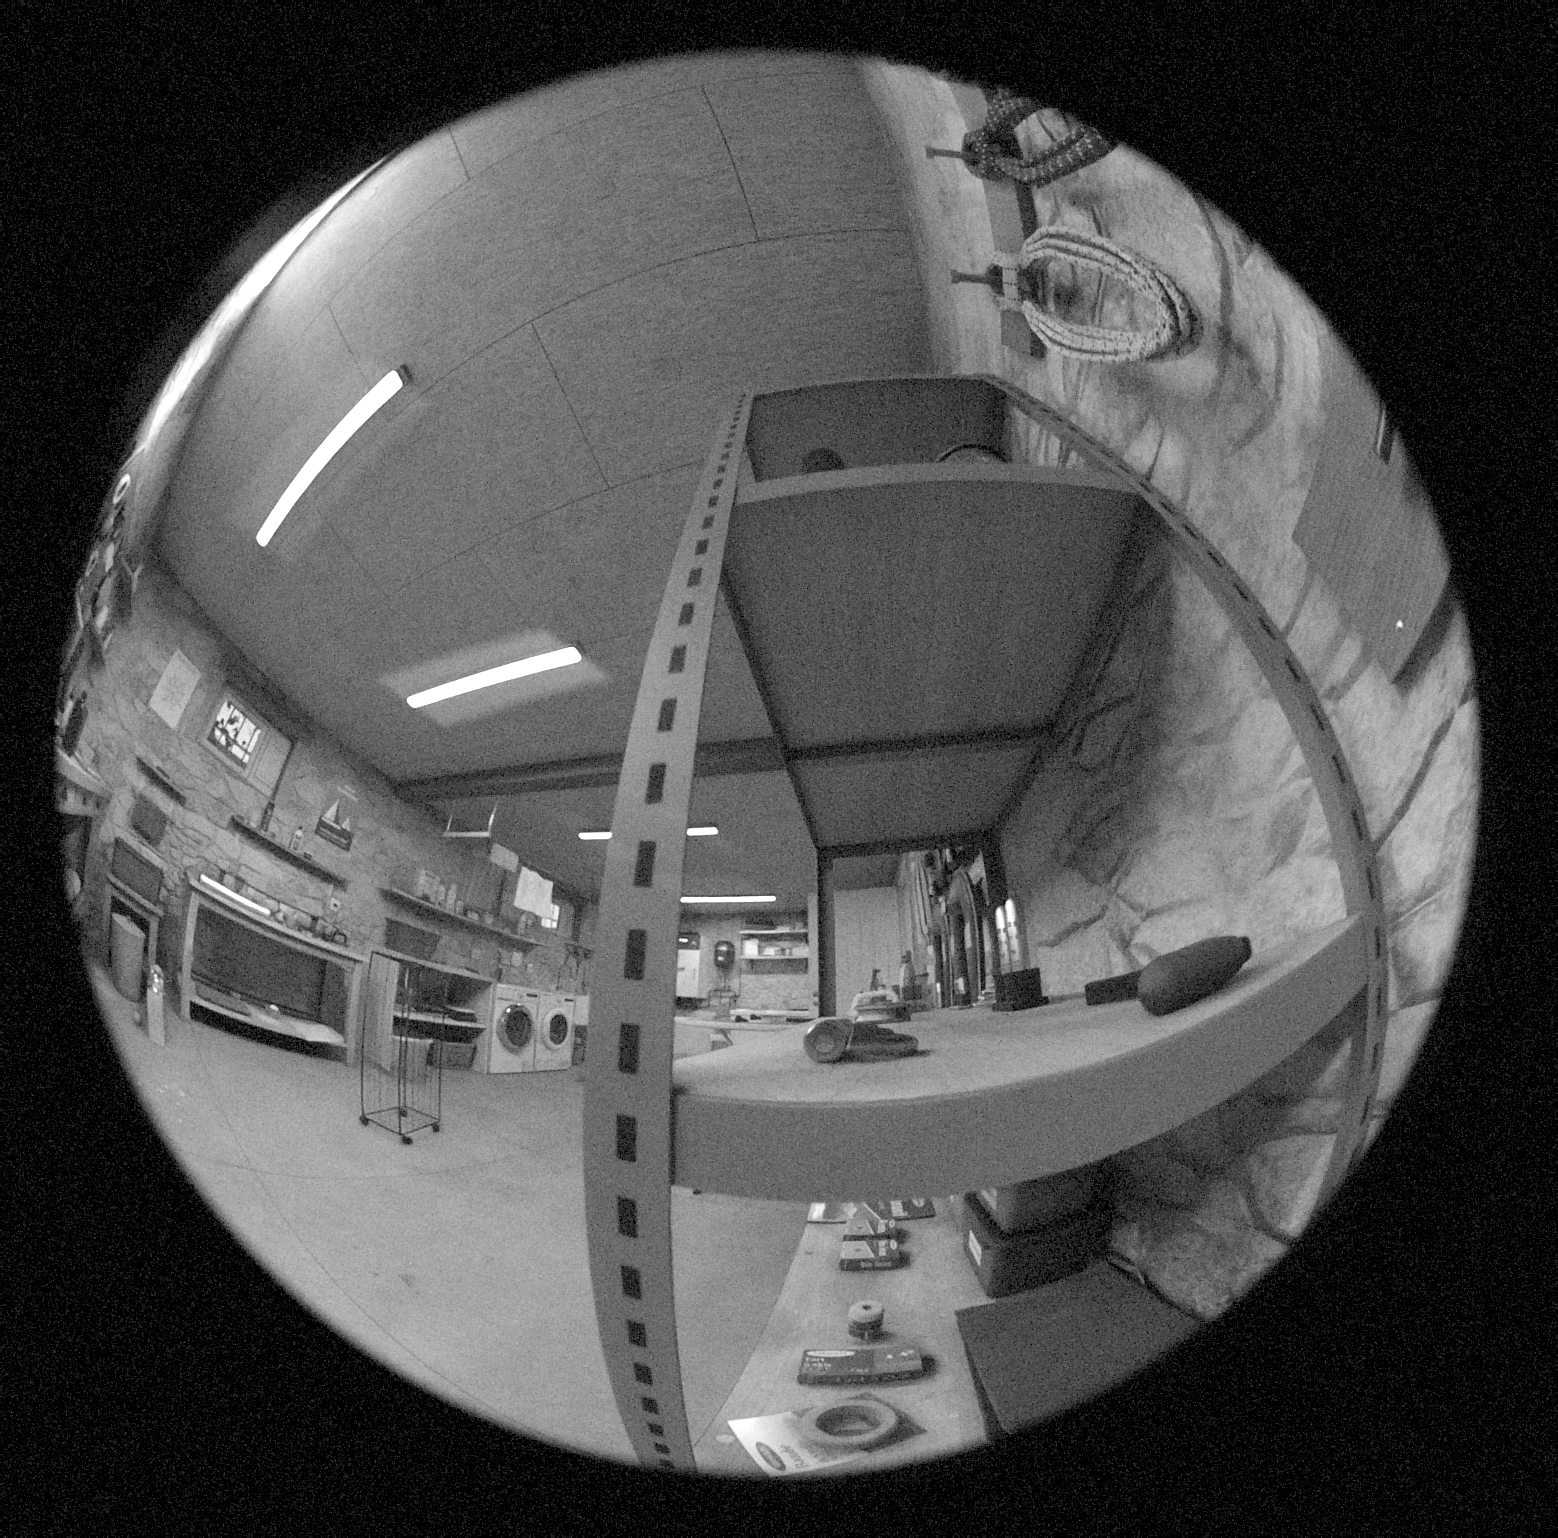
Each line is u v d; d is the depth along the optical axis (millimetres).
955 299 462
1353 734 91
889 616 466
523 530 1212
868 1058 216
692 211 414
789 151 249
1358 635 74
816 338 744
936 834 1029
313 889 1920
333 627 1420
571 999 4030
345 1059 1445
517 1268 493
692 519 321
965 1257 308
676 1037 5292
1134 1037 115
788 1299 267
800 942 5830
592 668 1835
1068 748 580
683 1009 5635
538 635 1645
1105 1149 82
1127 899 413
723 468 370
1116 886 442
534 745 2384
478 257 383
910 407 561
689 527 315
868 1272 320
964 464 304
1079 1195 254
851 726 651
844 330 718
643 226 437
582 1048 4142
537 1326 272
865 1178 102
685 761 200
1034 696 569
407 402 702
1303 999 67
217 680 1168
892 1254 340
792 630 491
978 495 327
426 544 1180
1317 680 123
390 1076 1659
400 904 2739
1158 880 349
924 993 2285
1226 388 105
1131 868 408
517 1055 3038
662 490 1143
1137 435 247
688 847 3777
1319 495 65
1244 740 215
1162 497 244
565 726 2219
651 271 560
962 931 1189
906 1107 113
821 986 927
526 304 568
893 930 3714
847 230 463
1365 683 75
